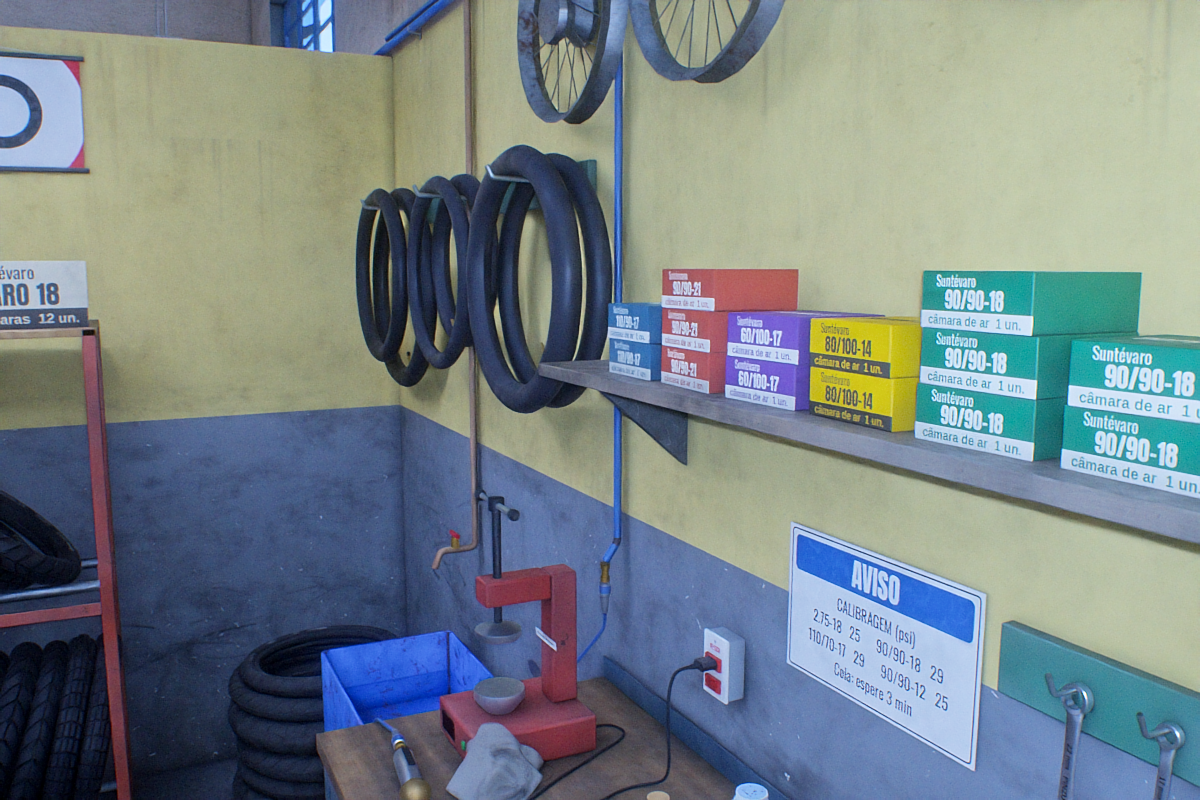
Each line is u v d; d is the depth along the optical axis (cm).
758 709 170.0
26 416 320.8
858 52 137.8
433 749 188.7
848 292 142.9
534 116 243.2
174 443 342.4
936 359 102.3
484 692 187.1
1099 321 94.4
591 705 208.1
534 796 171.0
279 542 362.7
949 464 95.6
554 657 190.8
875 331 110.1
